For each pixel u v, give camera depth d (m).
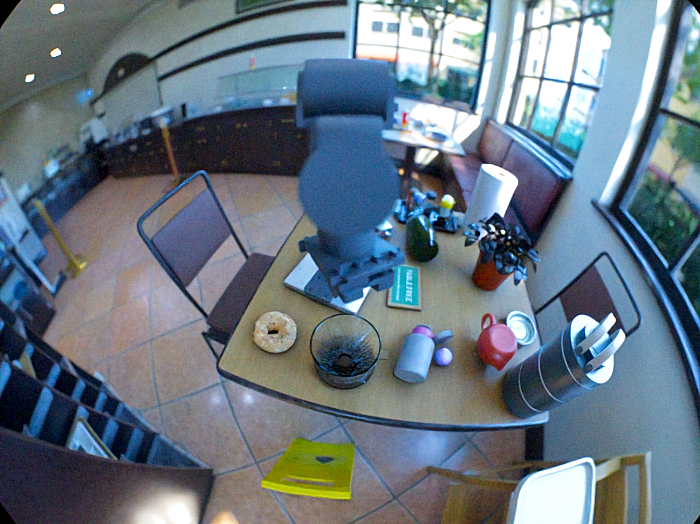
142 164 2.660
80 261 1.377
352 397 0.387
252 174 2.590
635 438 0.197
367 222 0.138
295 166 2.389
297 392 0.386
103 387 0.657
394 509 0.617
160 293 1.317
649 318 0.325
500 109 1.802
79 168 2.314
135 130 2.396
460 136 2.323
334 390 0.395
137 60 1.677
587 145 0.689
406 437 0.875
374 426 0.915
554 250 1.036
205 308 1.286
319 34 1.717
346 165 0.119
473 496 0.618
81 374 0.533
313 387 0.396
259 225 1.878
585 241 0.768
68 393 0.343
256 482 0.665
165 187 2.432
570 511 0.137
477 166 2.063
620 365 0.412
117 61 1.537
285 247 0.651
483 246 0.512
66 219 2.092
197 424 0.803
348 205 0.132
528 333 0.470
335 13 1.511
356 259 0.220
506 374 0.411
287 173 2.517
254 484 0.656
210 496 0.552
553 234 1.057
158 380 0.907
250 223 1.895
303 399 0.378
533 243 1.245
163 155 2.500
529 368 0.324
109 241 1.676
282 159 2.349
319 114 0.168
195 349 1.089
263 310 0.505
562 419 0.615
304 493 0.329
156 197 2.288
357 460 0.796
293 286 0.539
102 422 0.351
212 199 0.764
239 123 2.077
